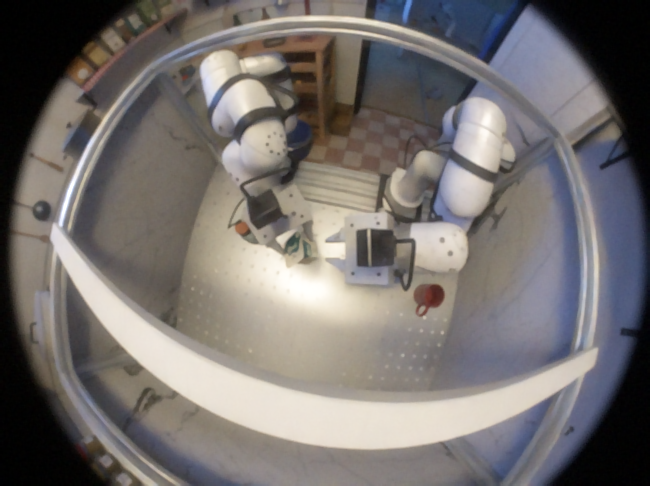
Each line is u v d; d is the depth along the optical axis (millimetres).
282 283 700
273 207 251
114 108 149
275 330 676
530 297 302
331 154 1559
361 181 745
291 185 341
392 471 243
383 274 305
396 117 1638
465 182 206
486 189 198
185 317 676
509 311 373
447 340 649
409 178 524
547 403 114
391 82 1743
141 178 378
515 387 69
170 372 73
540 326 238
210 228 730
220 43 188
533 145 255
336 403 73
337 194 747
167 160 467
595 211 193
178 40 524
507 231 440
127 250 381
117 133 213
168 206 546
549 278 245
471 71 174
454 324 638
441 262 249
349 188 719
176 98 341
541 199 284
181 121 449
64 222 116
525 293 325
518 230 388
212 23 502
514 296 367
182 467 121
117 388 195
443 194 241
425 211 717
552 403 94
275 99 251
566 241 196
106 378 189
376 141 1584
